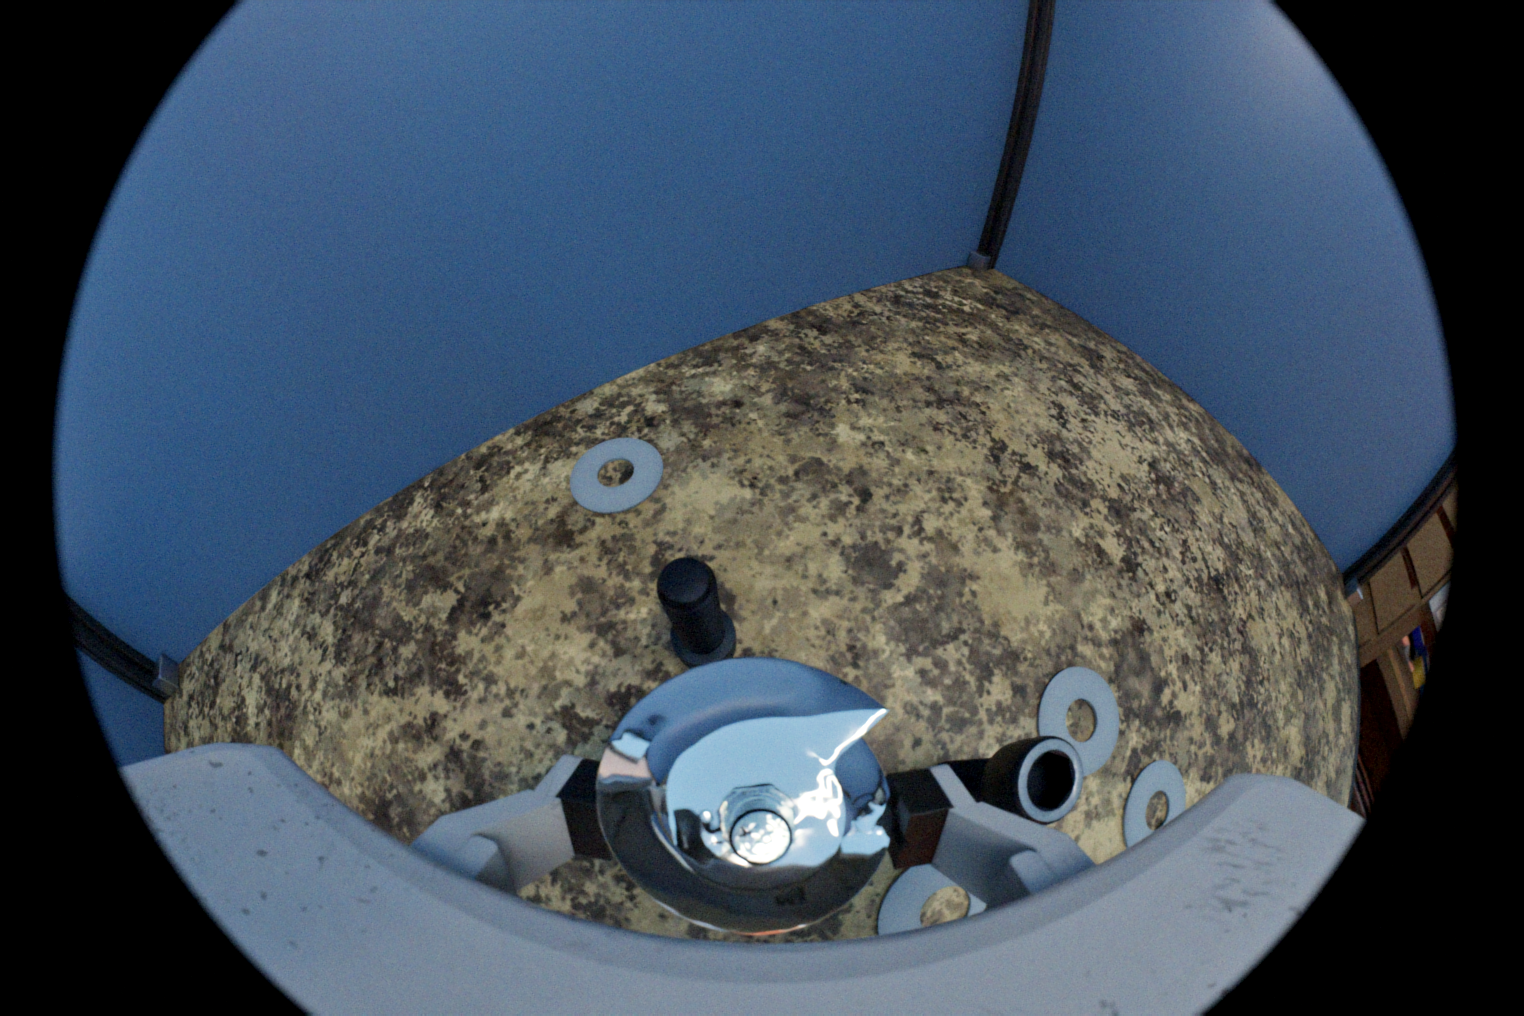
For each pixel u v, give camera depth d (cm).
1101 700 13.8
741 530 21.2
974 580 19.2
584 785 6.0
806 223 30.9
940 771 6.6
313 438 15.2
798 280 35.2
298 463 14.9
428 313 17.3
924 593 18.8
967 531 21.3
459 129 11.8
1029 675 15.5
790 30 16.7
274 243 7.9
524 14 8.9
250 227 6.2
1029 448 26.0
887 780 6.7
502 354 22.4
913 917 8.6
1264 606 14.8
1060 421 28.4
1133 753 11.6
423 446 21.8
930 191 37.0
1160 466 25.4
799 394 28.9
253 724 8.6
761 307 34.7
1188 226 24.7
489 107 12.0
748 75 18.4
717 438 25.7
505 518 21.2
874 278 41.9
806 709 6.2
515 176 15.7
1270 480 24.9
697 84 17.4
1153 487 23.7
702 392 28.8
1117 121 24.3
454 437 23.3
